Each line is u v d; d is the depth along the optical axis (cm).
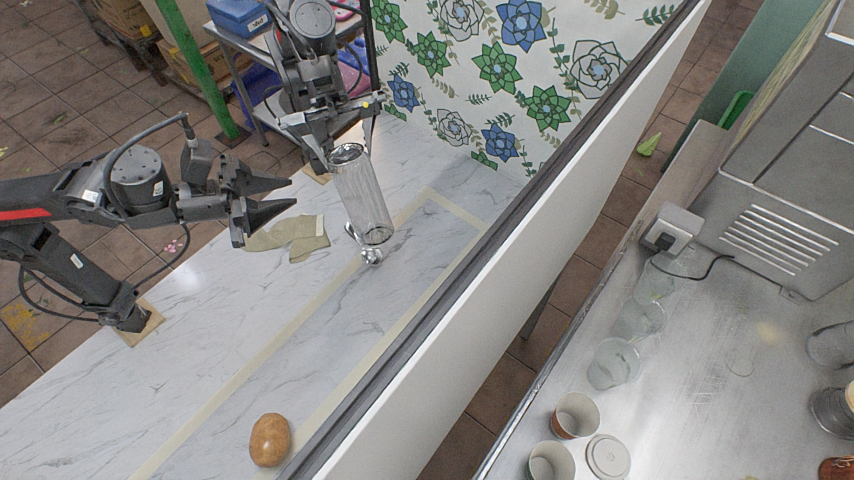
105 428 89.9
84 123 255.0
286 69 89.5
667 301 107.2
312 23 60.3
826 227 92.8
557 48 90.0
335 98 67.2
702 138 137.7
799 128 83.4
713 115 199.9
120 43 265.3
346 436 31.1
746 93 177.8
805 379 97.2
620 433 90.9
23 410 91.7
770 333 102.9
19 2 323.8
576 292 197.8
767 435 90.9
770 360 99.4
